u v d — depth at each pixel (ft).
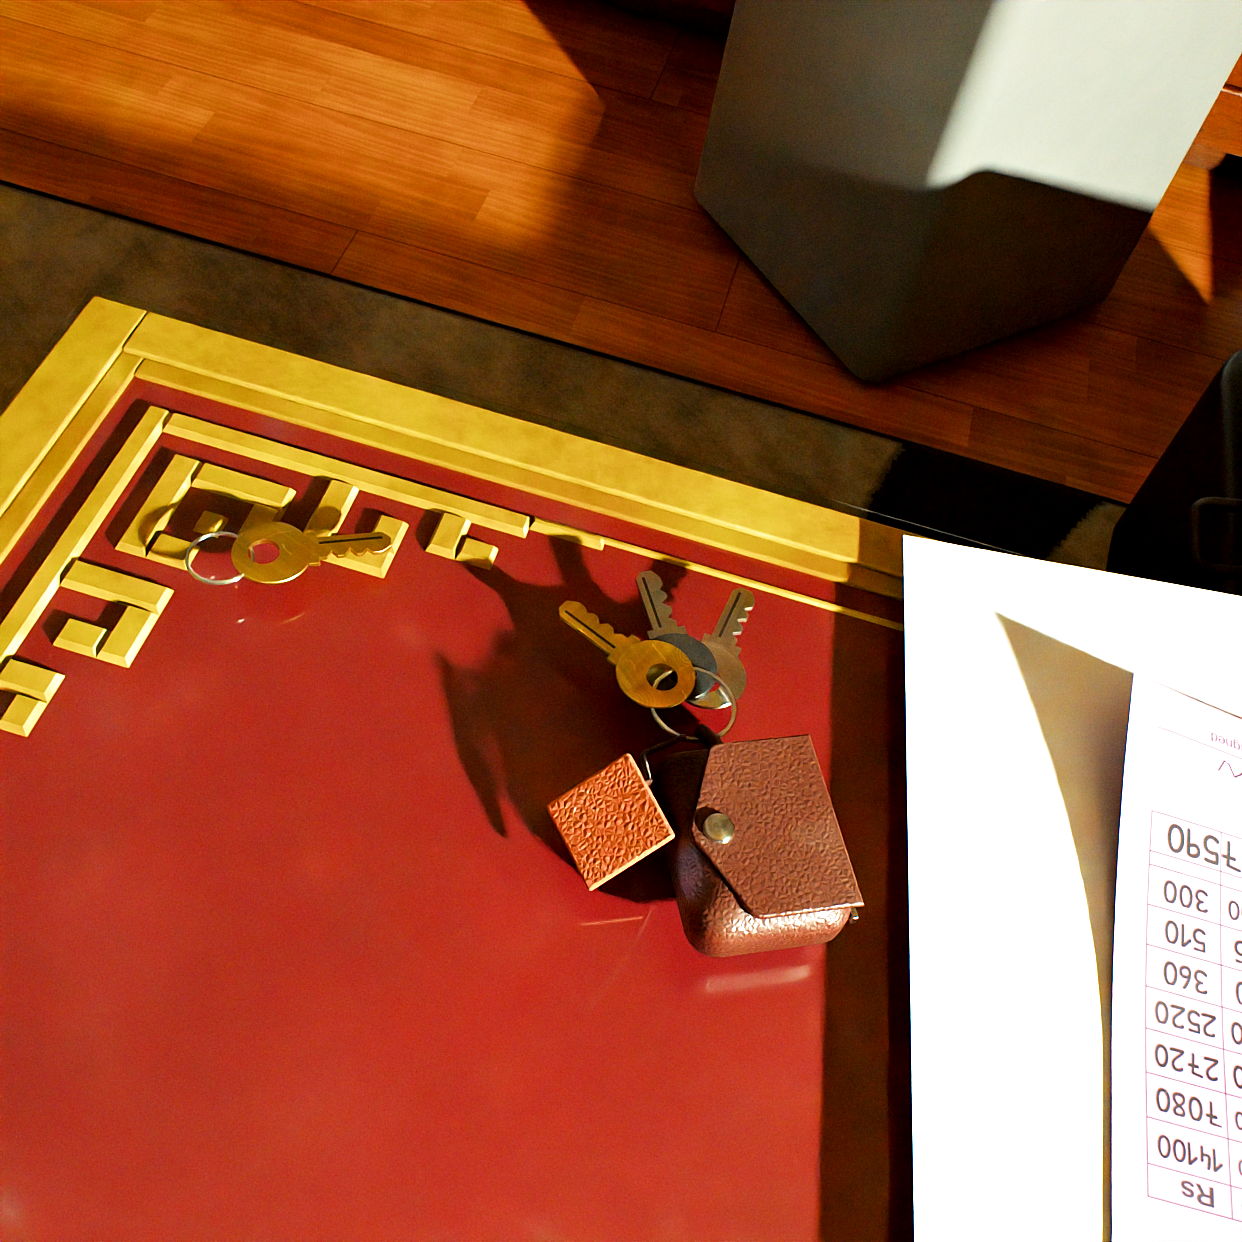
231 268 4.634
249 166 5.005
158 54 5.330
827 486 4.416
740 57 4.646
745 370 4.726
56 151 4.906
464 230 4.959
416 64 5.528
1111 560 3.747
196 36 5.434
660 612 1.501
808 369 4.773
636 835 1.300
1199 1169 1.225
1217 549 3.010
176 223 4.768
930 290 4.434
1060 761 1.471
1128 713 1.523
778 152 4.646
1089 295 5.038
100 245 4.612
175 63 5.310
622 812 1.313
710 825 1.282
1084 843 1.414
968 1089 1.242
